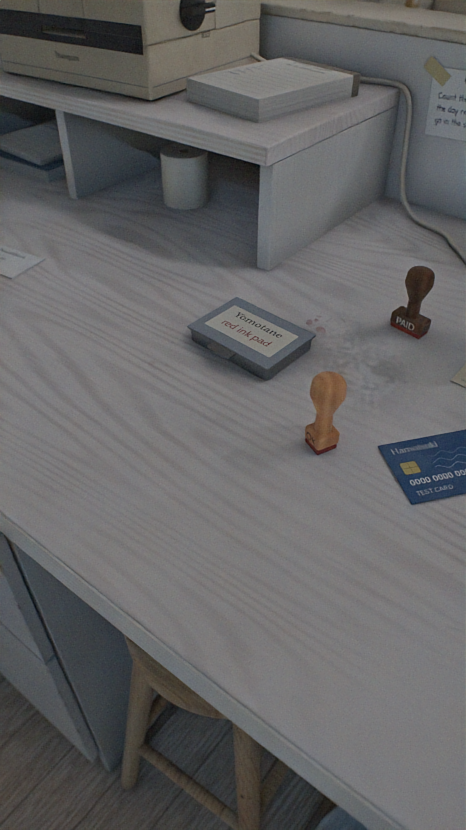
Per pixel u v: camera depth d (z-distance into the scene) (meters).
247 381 0.477
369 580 0.345
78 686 0.847
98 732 0.968
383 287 0.585
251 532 0.370
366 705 0.293
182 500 0.388
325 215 0.651
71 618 0.756
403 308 0.530
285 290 0.579
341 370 0.488
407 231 0.676
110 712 0.972
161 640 0.319
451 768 0.271
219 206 0.721
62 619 0.741
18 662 0.905
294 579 0.345
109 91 0.633
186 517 0.378
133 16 0.564
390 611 0.330
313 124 0.563
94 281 0.590
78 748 1.023
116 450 0.420
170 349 0.508
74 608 0.752
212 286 0.583
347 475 0.405
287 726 0.285
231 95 0.572
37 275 0.598
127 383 0.474
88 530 0.370
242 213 0.707
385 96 0.646
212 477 0.403
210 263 0.617
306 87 0.583
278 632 0.321
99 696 0.915
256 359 0.473
